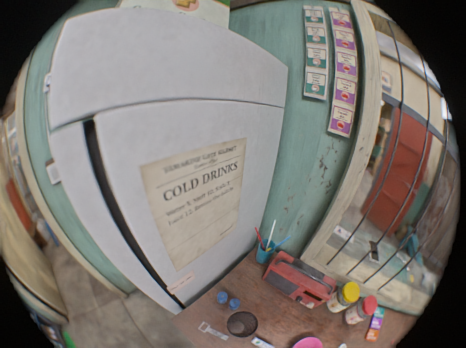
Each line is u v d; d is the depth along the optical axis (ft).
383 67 2.538
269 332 0.972
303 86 1.197
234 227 1.543
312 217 1.695
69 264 3.025
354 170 0.959
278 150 1.736
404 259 1.009
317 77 0.979
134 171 0.564
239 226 1.647
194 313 1.181
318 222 1.649
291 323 1.028
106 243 0.540
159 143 0.606
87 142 0.384
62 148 0.280
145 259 0.827
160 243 0.836
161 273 0.943
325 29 0.601
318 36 0.704
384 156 4.910
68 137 0.288
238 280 1.593
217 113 0.779
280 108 1.313
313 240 1.485
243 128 1.007
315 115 1.254
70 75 0.184
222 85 0.711
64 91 0.198
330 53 0.792
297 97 1.302
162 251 0.873
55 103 0.188
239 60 0.698
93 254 2.040
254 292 1.444
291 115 1.443
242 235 1.854
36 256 1.461
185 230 0.966
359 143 0.851
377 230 5.367
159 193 0.704
